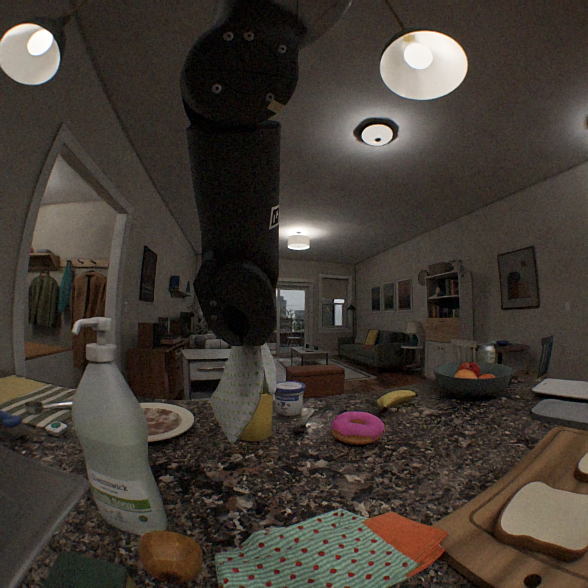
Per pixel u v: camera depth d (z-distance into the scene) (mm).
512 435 315
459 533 135
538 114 1183
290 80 108
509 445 287
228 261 179
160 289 3505
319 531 169
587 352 1546
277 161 153
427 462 304
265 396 418
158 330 2437
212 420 478
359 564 125
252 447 378
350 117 1803
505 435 324
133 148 1957
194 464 300
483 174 2342
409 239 5085
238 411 264
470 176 2446
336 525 179
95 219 2167
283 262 7123
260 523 195
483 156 2015
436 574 102
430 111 1587
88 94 968
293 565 127
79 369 1966
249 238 172
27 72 220
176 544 109
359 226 4489
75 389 476
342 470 310
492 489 184
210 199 149
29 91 456
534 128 1361
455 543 124
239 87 98
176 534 119
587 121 921
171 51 1002
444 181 2669
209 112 104
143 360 2219
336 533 165
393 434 420
